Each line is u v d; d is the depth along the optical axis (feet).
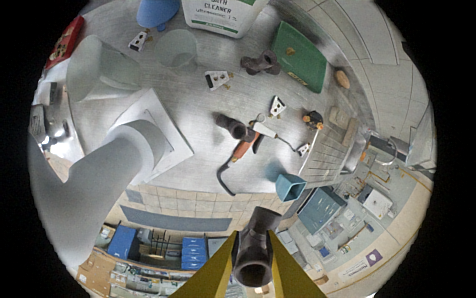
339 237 4.658
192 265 3.953
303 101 0.969
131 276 2.303
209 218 5.671
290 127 1.054
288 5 0.356
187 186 1.048
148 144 0.535
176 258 5.105
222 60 0.682
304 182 1.039
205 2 0.262
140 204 4.274
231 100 0.827
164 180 0.961
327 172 1.716
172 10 0.361
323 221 5.523
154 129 0.660
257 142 0.982
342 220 5.077
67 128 0.390
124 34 0.348
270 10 0.474
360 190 4.479
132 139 0.486
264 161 1.142
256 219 0.311
